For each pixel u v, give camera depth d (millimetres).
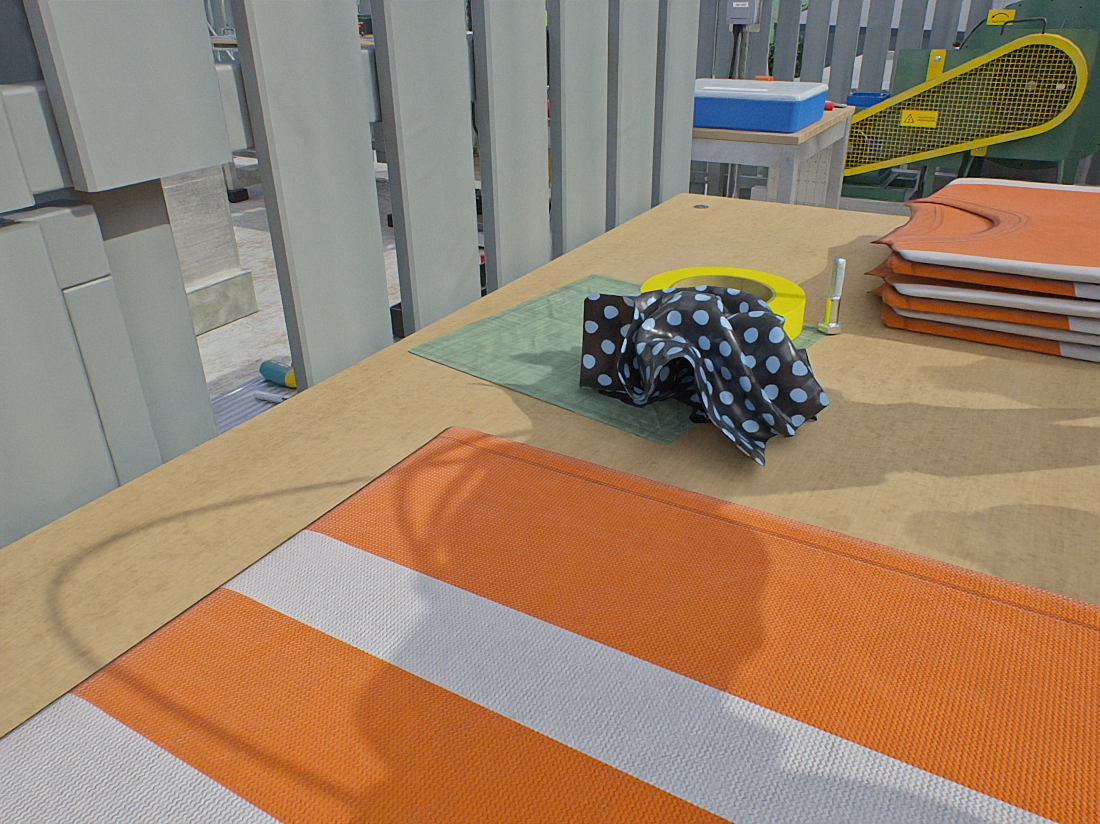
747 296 537
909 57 2520
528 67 737
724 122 1468
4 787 284
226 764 291
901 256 632
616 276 768
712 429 507
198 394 572
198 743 299
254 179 4606
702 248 841
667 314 494
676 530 407
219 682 325
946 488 445
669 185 1059
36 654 347
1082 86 2274
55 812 276
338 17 542
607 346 524
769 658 331
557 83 796
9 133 390
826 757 289
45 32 398
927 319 625
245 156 5337
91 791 282
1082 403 528
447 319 679
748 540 399
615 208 951
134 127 441
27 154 417
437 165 660
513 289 742
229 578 389
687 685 319
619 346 523
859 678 321
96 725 307
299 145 537
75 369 442
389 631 349
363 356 634
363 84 573
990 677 320
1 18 436
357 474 469
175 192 2659
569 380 569
